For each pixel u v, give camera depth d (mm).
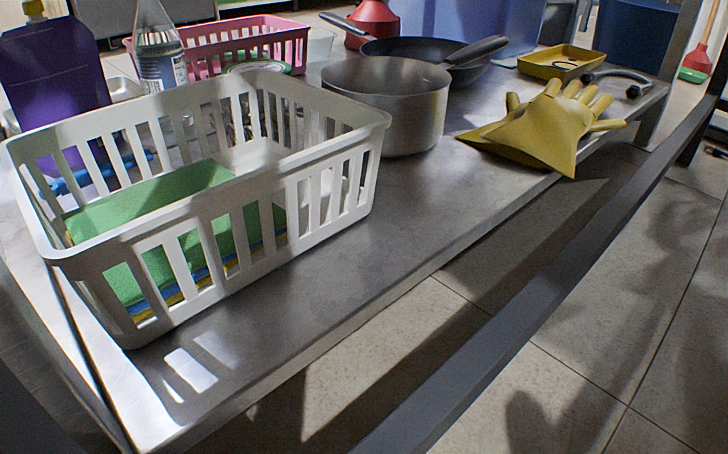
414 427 223
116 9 1407
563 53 923
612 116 633
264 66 608
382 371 444
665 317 507
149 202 351
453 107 635
